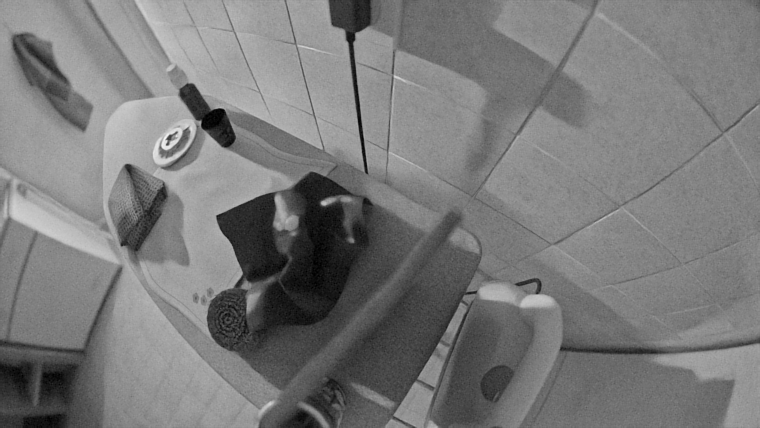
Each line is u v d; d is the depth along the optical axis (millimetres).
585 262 338
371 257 333
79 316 819
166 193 362
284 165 379
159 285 306
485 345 247
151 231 338
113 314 1011
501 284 280
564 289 445
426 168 397
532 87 191
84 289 846
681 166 133
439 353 1044
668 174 148
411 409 948
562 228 316
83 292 840
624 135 162
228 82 503
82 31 540
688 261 181
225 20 312
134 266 314
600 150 192
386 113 339
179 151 384
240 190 366
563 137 211
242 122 417
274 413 97
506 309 257
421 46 221
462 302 331
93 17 553
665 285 239
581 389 568
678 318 254
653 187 171
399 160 420
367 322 116
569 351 747
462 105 260
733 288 127
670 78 96
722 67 52
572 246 330
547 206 303
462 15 172
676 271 207
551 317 201
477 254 336
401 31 217
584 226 283
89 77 737
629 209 212
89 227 936
